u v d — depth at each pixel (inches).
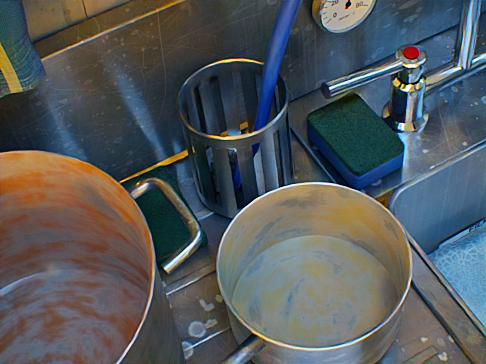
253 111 34.31
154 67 31.28
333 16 33.49
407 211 35.17
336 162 33.98
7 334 30.95
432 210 36.32
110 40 29.25
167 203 33.65
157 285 24.91
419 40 38.47
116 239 29.45
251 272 31.82
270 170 31.71
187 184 34.94
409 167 34.28
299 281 31.42
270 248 32.41
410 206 35.00
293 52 34.65
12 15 24.25
